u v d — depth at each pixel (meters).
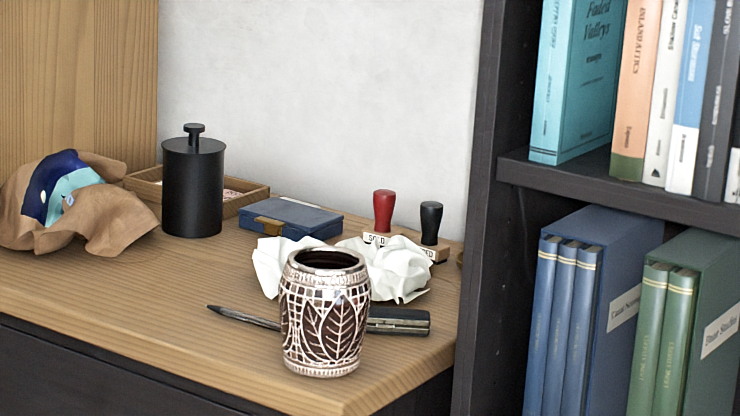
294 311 1.247
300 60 1.731
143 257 1.529
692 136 1.176
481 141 1.266
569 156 1.273
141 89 1.774
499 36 1.234
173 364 1.319
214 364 1.291
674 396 1.265
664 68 1.185
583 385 1.318
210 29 1.797
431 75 1.635
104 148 1.742
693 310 1.248
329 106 1.723
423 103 1.649
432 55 1.628
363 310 1.256
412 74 1.649
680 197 1.185
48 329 1.421
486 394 1.360
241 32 1.771
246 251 1.565
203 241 1.588
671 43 1.177
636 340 1.274
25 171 1.550
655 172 1.209
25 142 1.632
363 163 1.714
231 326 1.366
